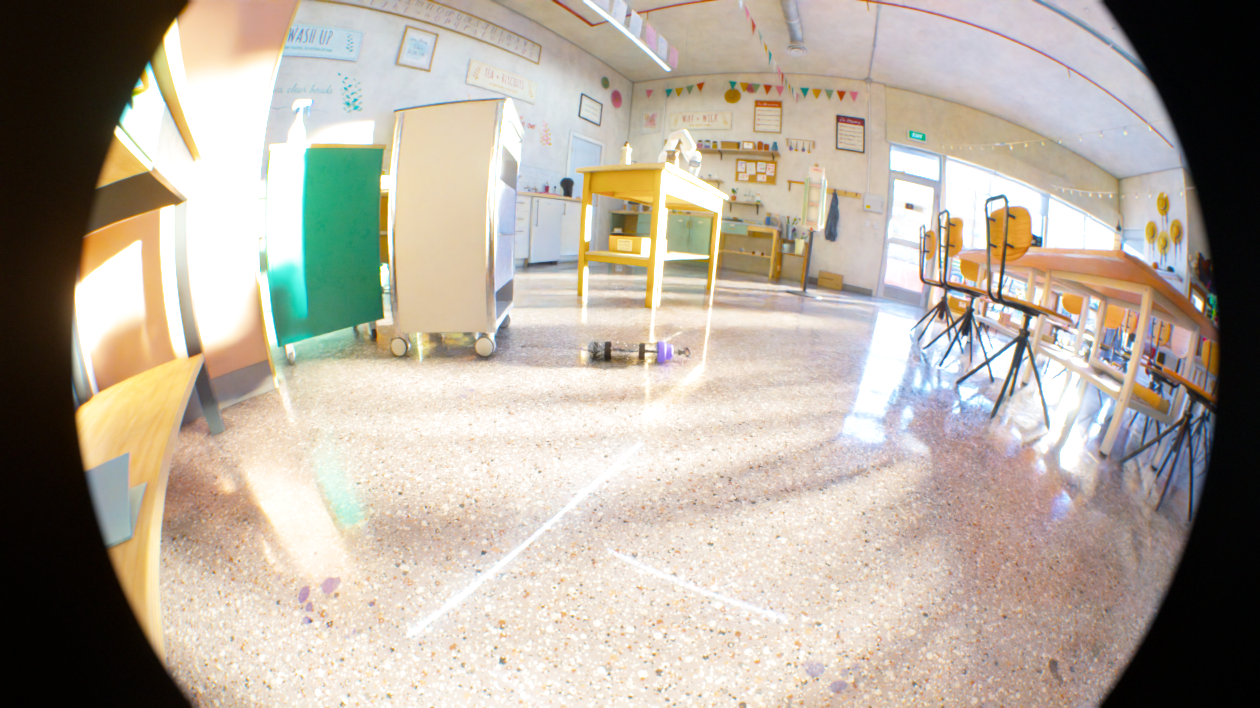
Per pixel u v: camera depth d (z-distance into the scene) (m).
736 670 0.281
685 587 0.404
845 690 0.227
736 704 0.237
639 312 1.977
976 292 1.325
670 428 0.816
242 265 0.525
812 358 1.418
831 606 0.353
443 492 0.519
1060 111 1.506
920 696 0.181
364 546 0.359
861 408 0.964
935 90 3.155
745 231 5.172
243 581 0.183
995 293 0.942
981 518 0.448
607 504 0.558
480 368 1.051
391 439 0.627
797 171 4.925
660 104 5.650
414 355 1.098
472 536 0.443
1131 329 0.869
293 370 0.831
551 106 4.272
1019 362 0.893
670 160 1.968
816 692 0.235
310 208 0.787
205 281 0.408
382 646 0.229
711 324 1.840
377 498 0.459
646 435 0.780
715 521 0.532
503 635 0.301
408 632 0.263
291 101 1.378
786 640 0.313
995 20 1.090
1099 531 0.237
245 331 0.573
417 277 1.002
